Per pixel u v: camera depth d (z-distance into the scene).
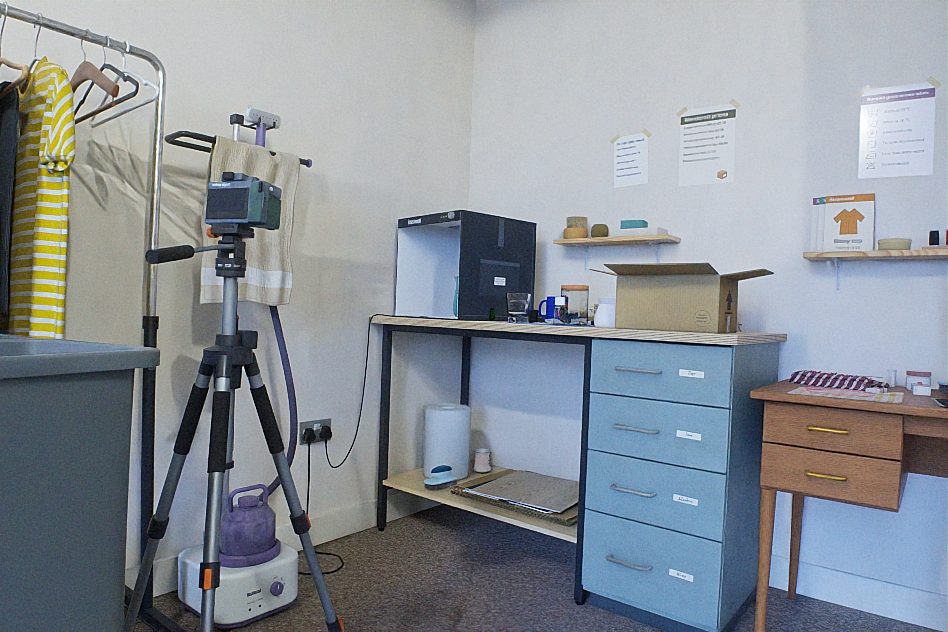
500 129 2.896
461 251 2.286
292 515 1.224
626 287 1.838
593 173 2.579
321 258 2.337
